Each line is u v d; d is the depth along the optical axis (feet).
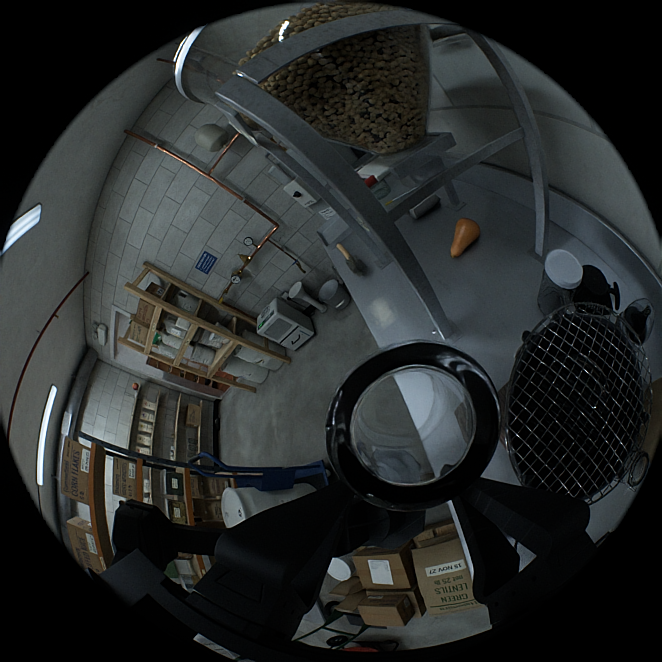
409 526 0.847
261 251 5.457
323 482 4.057
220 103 0.215
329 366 6.080
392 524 0.781
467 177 1.456
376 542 0.735
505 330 0.997
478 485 0.172
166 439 7.123
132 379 7.158
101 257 3.200
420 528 0.799
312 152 0.376
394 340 1.563
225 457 8.342
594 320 0.354
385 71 0.224
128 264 3.945
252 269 5.807
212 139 2.220
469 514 0.164
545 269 0.609
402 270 0.763
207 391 10.241
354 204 0.520
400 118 0.490
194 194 3.530
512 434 0.533
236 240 4.955
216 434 9.709
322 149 0.374
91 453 1.537
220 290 5.978
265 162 3.558
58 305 1.970
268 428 6.878
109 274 3.748
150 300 3.928
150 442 6.042
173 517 2.336
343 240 2.689
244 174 3.638
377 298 1.851
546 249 0.810
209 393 10.275
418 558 1.619
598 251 0.436
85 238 2.306
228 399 10.213
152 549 0.208
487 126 0.638
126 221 3.021
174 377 8.915
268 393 7.699
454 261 1.424
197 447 7.964
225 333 5.679
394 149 0.700
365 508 0.891
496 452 0.777
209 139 2.193
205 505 3.295
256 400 8.125
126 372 6.998
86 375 4.362
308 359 6.852
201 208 3.897
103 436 4.233
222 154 2.756
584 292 0.583
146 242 3.816
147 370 7.670
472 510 0.169
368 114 0.445
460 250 1.337
